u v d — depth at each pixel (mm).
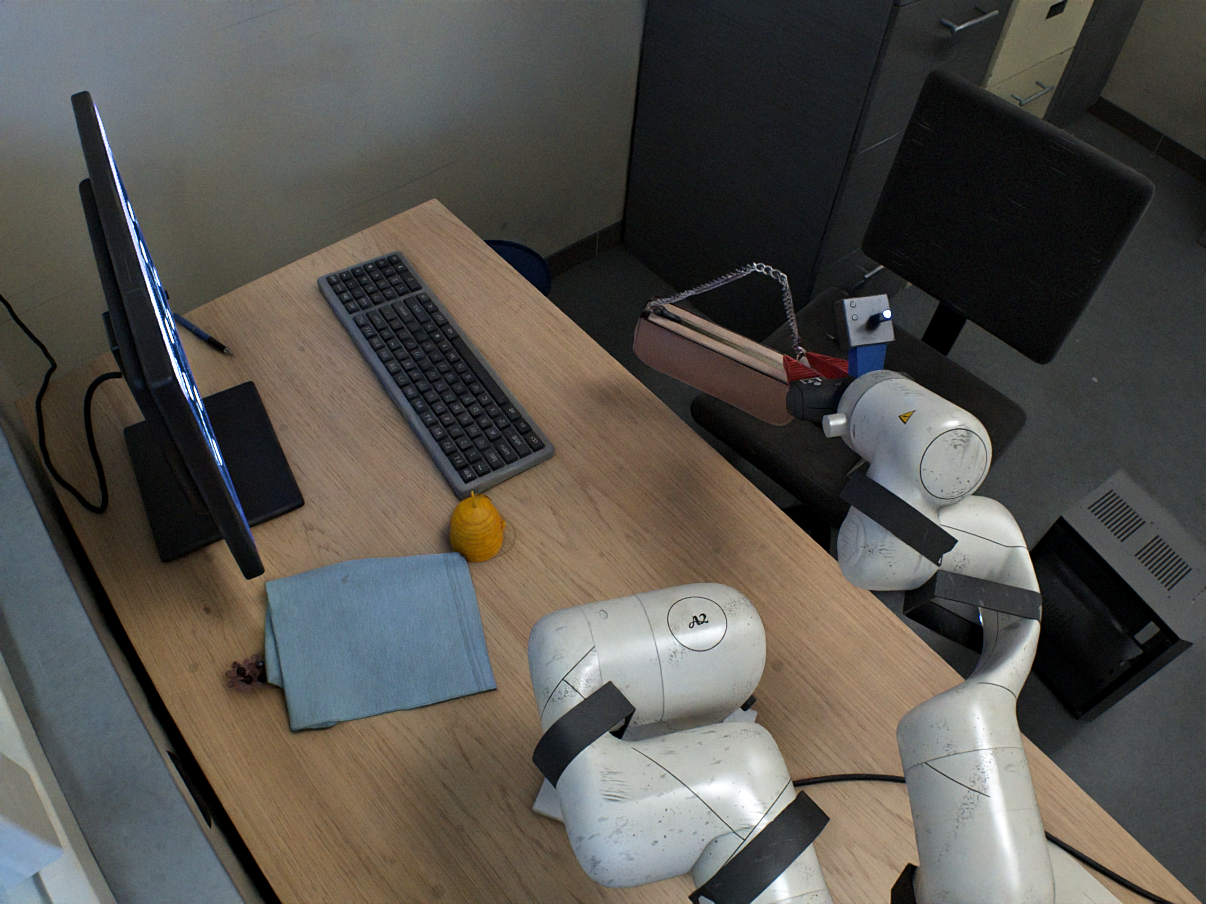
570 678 595
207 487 743
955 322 1658
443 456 1077
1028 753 903
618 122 2174
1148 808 1590
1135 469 2123
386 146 1753
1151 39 2878
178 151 1450
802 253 1960
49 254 1401
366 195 1802
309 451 1094
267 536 1016
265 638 922
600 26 1916
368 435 1114
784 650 967
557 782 587
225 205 1588
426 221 1377
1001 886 501
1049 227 1379
